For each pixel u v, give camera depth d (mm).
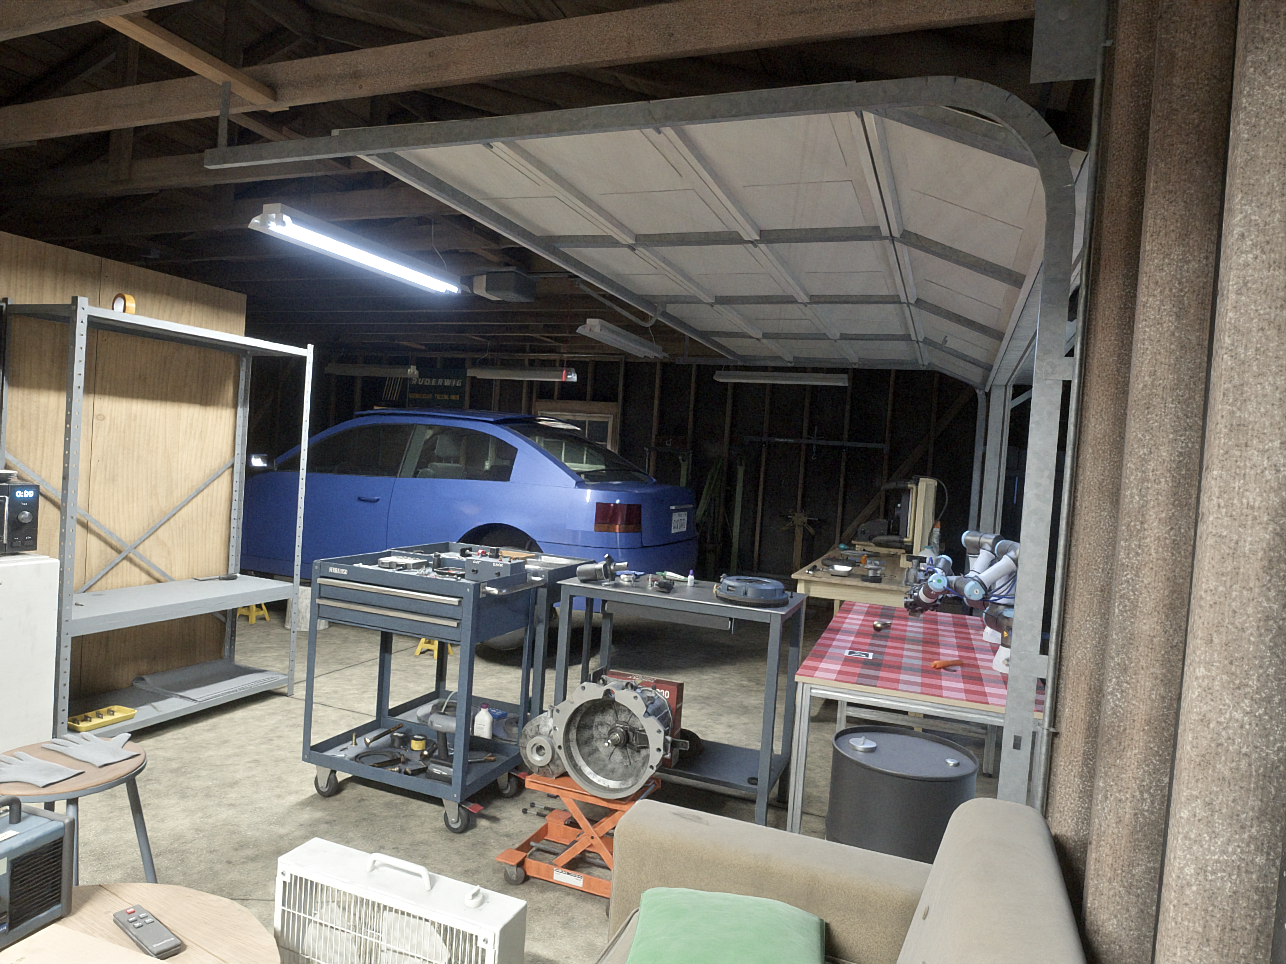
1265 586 772
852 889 1562
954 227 2687
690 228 3241
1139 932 1162
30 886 1381
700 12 2210
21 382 3322
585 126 2156
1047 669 1667
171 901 1510
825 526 8190
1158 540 1155
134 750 1879
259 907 2306
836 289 4142
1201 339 1136
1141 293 1165
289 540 5579
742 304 4559
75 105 3142
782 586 2993
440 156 2640
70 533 3075
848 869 1600
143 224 4781
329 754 3113
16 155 5642
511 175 2768
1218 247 1117
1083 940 1191
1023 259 2695
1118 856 1173
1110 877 1176
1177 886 799
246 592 3891
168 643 4062
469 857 2681
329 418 10386
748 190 2742
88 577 3651
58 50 4794
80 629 3142
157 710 3537
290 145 2528
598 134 2351
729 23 2180
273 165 3564
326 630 5676
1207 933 789
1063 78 1738
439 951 1476
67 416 3056
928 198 2521
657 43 2255
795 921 1456
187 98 2917
